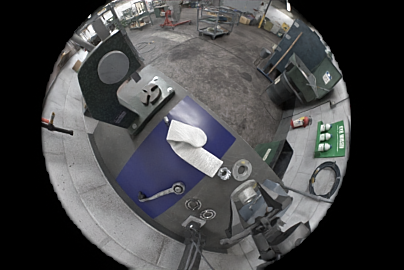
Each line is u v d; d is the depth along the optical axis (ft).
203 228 0.931
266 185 0.950
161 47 5.266
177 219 0.971
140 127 1.163
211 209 0.983
